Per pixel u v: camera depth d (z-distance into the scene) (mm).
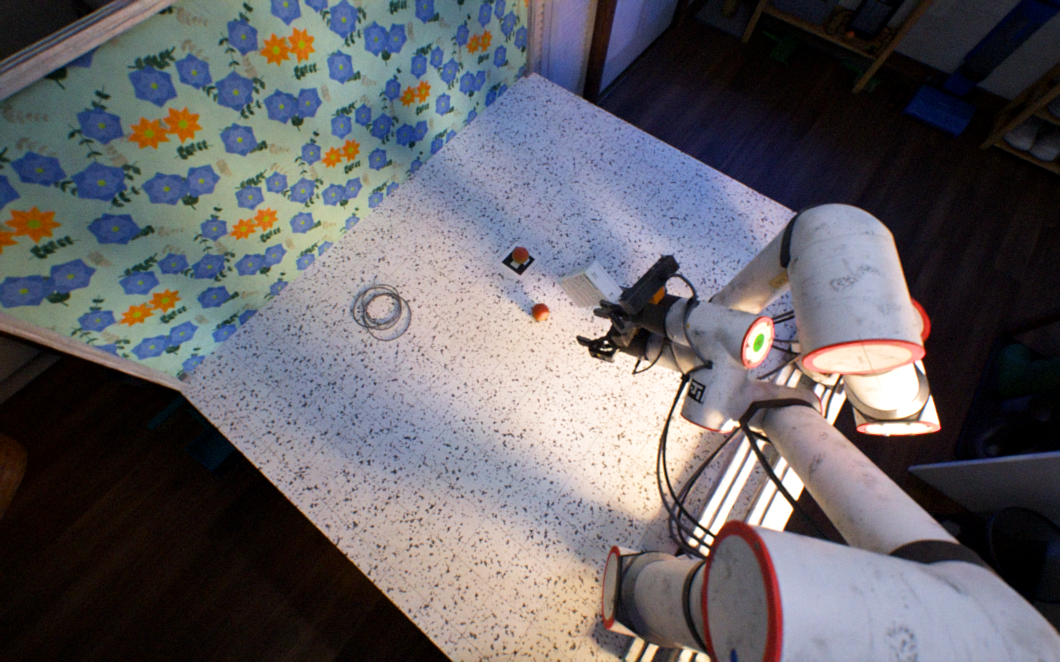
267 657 1396
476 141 1317
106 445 1651
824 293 513
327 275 1126
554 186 1251
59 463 1623
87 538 1525
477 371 1027
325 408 988
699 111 2395
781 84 2489
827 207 565
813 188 2189
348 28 846
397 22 928
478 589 850
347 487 922
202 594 1462
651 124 2352
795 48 2606
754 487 932
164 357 938
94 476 1607
